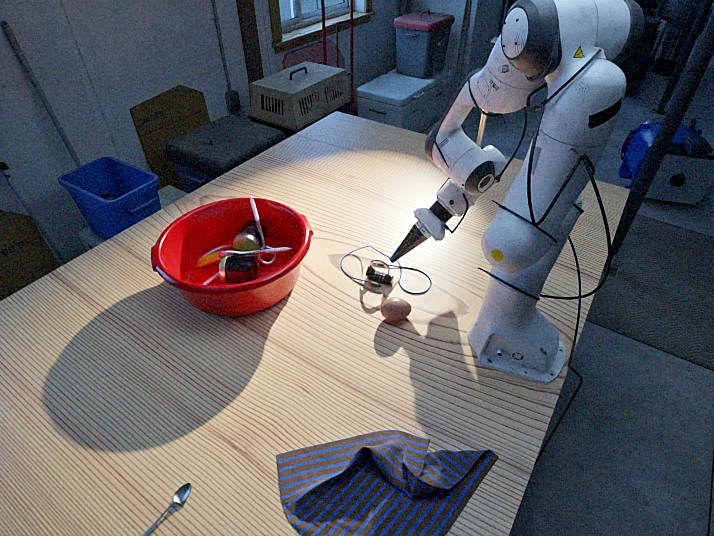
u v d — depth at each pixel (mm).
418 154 1780
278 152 1788
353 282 1207
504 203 787
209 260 1223
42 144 2026
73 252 2342
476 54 4185
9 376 969
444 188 1117
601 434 1779
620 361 2055
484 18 4026
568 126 656
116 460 829
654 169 2103
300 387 954
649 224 2879
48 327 1078
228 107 2835
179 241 1191
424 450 839
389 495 784
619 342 2141
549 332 968
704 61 1779
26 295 1162
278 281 1070
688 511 1554
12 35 1755
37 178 2061
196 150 2196
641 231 2820
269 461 831
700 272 2520
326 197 1533
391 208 1482
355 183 1605
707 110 4417
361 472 815
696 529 1509
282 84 2530
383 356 1018
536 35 620
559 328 1084
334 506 770
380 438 866
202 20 2473
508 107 833
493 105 843
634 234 2795
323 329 1079
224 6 2557
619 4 640
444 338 1059
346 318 1107
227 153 2172
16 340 1047
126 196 1715
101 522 747
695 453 1716
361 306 1138
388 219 1434
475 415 905
